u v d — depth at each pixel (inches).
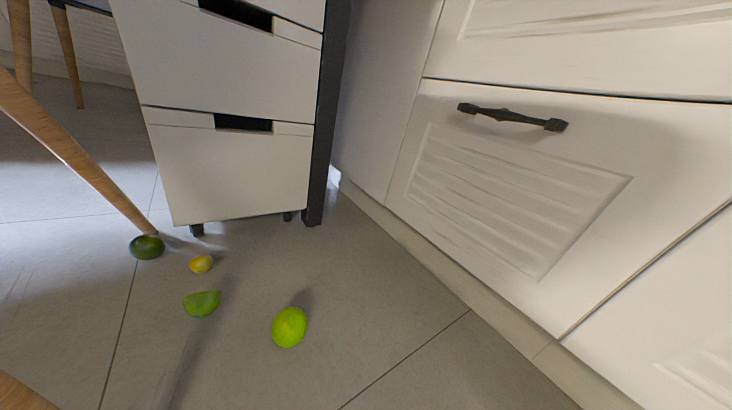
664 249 10.24
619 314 11.05
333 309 16.48
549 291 13.12
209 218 17.63
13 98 10.77
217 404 10.76
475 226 16.27
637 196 10.10
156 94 12.51
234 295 15.80
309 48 15.60
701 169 8.88
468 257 16.95
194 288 15.65
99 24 60.81
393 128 21.62
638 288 10.46
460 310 19.04
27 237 16.73
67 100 46.53
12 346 11.36
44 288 13.87
